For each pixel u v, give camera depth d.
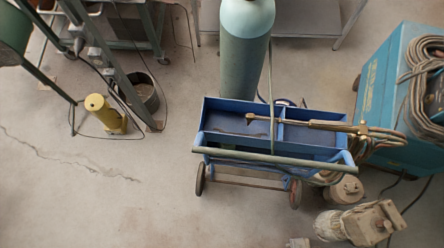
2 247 2.106
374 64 2.018
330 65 2.579
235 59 1.310
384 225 1.367
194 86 2.515
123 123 2.312
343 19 2.736
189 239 2.120
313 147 1.123
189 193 2.225
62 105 2.461
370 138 1.186
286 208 2.188
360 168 2.284
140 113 2.026
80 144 2.351
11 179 2.262
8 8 1.439
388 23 2.721
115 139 2.357
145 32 2.234
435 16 2.745
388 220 1.374
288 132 1.243
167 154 2.323
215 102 1.202
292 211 2.181
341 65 2.578
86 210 2.187
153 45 2.286
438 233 2.130
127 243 2.112
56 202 2.206
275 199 2.210
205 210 2.185
